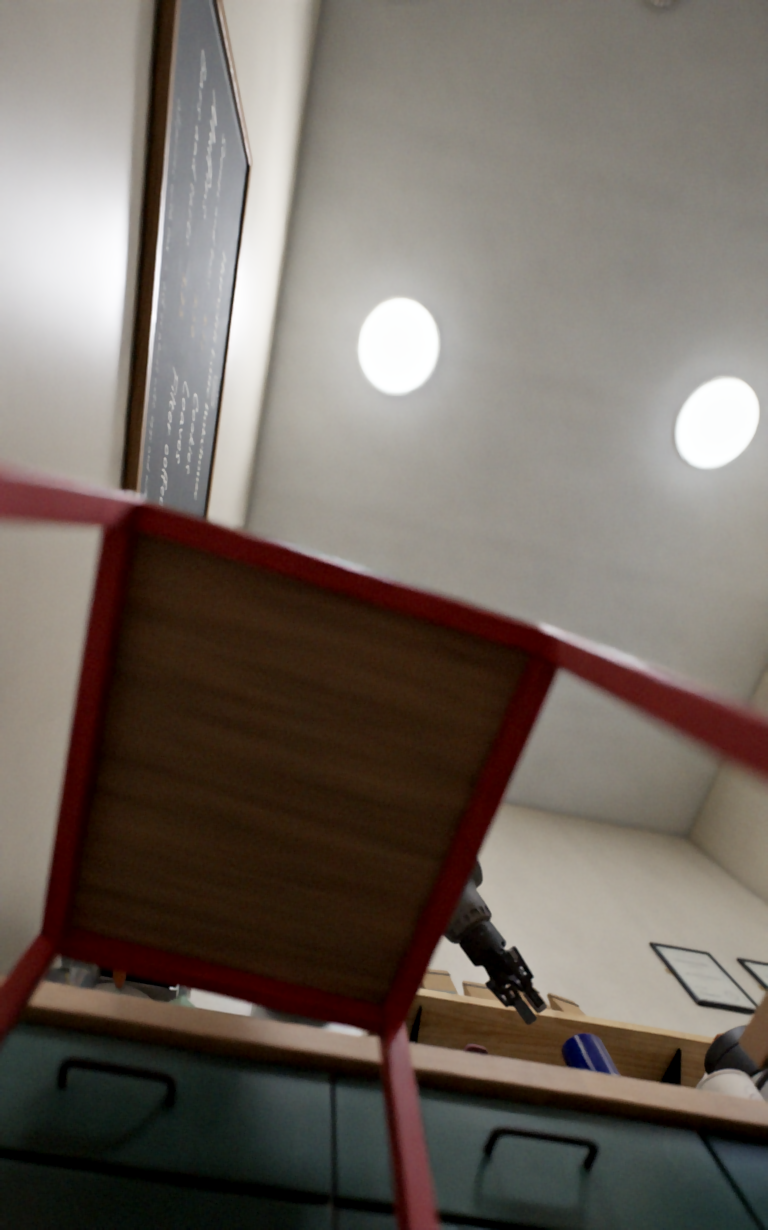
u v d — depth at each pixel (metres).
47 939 0.581
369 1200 0.540
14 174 0.610
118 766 0.549
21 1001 0.509
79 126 0.716
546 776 3.256
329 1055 0.666
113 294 0.891
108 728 0.536
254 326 2.070
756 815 2.918
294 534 2.839
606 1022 1.417
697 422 2.584
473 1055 0.707
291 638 0.507
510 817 3.124
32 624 0.835
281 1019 1.252
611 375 2.600
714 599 2.924
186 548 0.483
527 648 0.485
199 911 0.602
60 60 0.654
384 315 2.459
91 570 1.015
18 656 0.811
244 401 2.156
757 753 0.241
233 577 0.490
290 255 2.462
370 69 2.266
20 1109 0.552
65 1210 0.483
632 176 2.368
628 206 2.400
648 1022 1.788
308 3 1.972
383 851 0.577
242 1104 0.604
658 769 3.237
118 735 0.538
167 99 0.903
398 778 0.550
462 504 2.787
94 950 0.592
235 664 0.515
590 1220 0.564
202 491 1.684
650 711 0.318
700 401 2.565
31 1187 0.493
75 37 0.675
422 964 0.594
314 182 2.380
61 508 0.328
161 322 1.077
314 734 0.536
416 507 2.793
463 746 0.539
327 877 0.587
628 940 2.208
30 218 0.650
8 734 0.826
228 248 1.453
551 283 2.488
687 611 2.945
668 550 2.848
